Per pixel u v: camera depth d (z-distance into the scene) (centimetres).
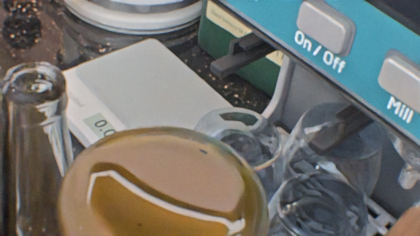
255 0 32.1
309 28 29.6
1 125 58.8
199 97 61.5
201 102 61.0
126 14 69.0
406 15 26.2
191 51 69.4
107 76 61.9
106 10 69.1
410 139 29.5
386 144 47.8
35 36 68.0
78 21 70.6
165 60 64.5
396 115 28.7
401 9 26.2
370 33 27.9
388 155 48.1
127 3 67.9
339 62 29.8
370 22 27.7
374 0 27.0
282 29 31.6
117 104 59.5
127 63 63.5
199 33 68.4
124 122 58.2
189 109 60.2
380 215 49.0
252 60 43.3
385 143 47.8
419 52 26.5
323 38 29.2
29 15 70.3
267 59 63.2
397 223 32.1
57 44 67.5
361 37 28.4
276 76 63.3
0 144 57.2
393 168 48.2
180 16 70.4
